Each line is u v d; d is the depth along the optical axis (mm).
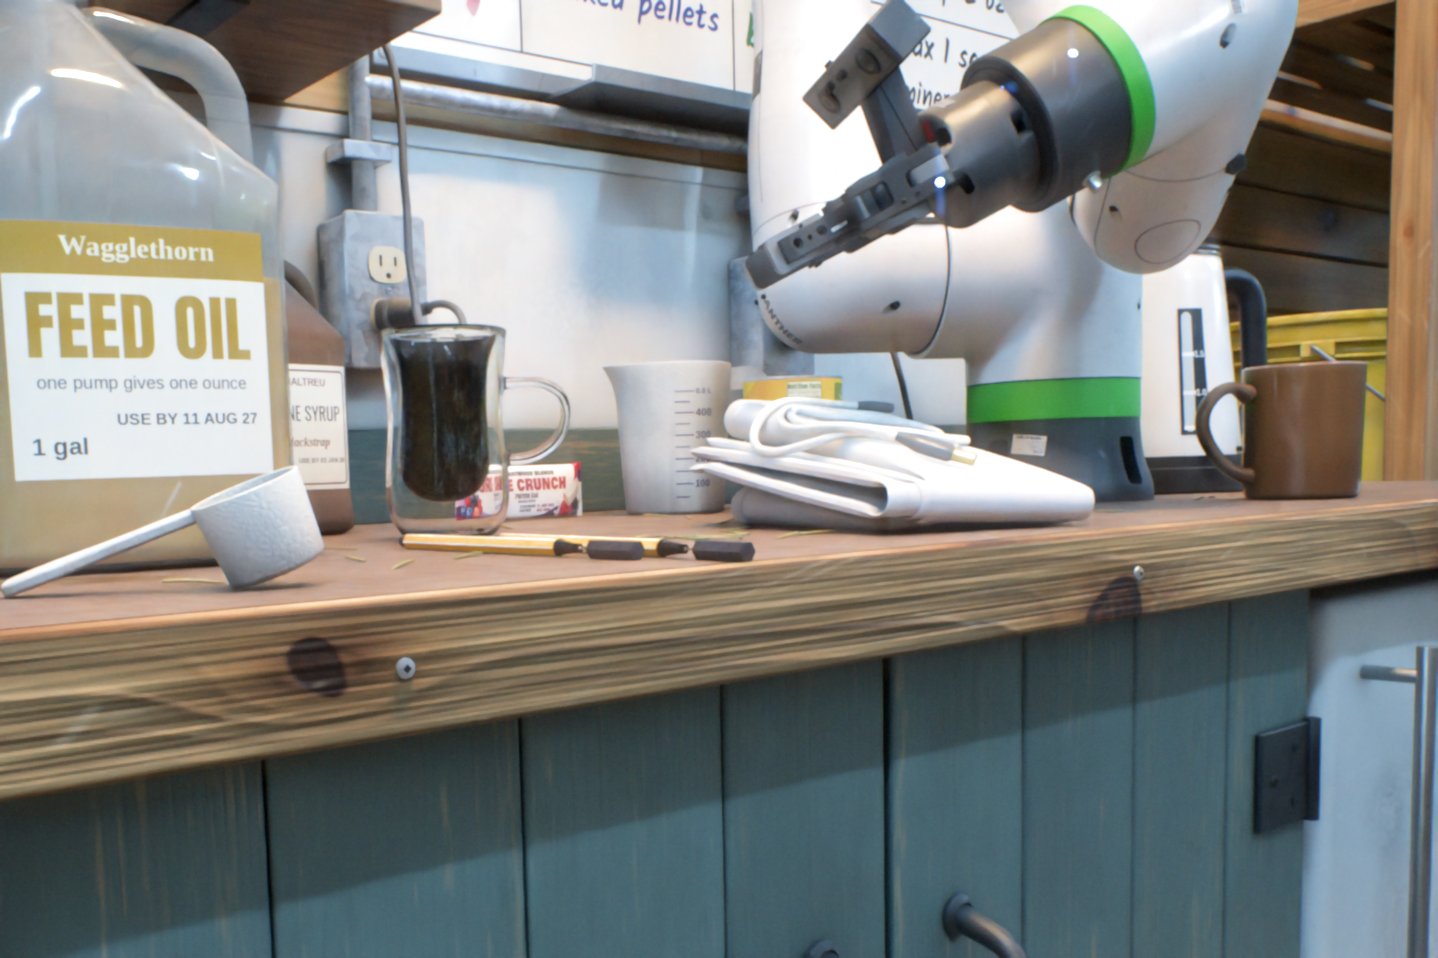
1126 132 798
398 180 1106
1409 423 1388
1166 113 799
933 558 576
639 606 480
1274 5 792
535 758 487
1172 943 760
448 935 469
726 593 505
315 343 882
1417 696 854
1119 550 661
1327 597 873
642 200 1259
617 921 515
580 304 1223
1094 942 712
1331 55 1704
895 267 1020
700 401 1061
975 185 794
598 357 1239
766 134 1059
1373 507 827
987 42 1530
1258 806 804
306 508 475
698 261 1304
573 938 503
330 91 1069
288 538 467
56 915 389
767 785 559
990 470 735
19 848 381
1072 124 783
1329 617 859
